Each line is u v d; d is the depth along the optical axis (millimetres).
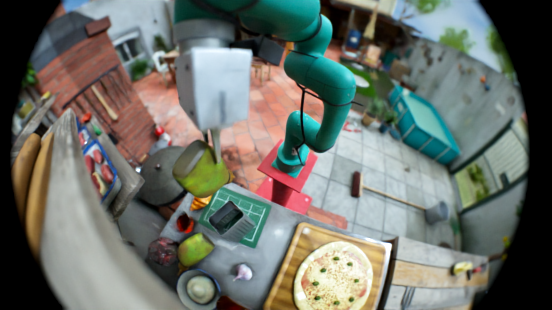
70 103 513
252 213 504
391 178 1527
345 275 336
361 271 338
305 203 1361
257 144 1812
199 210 500
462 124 1335
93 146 347
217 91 127
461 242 792
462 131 1330
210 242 400
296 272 365
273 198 975
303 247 415
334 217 1276
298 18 119
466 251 637
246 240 444
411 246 388
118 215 251
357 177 1498
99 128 452
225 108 143
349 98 234
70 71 409
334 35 8708
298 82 292
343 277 333
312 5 110
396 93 2470
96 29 434
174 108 2319
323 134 324
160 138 1606
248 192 556
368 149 1815
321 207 1348
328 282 328
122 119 1119
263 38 154
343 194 1424
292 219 495
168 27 3668
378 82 3501
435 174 1538
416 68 3107
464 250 679
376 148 1833
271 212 511
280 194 831
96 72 653
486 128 767
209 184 234
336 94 227
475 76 877
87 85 616
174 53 2347
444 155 1529
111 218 232
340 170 1606
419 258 346
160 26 3361
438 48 1864
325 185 1492
